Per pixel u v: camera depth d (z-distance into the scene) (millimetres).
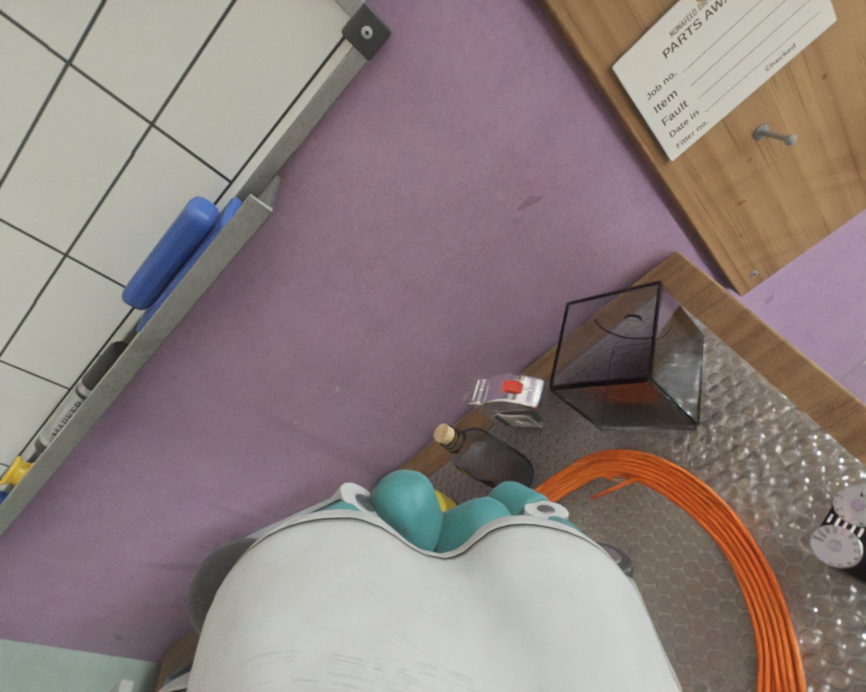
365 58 310
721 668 272
